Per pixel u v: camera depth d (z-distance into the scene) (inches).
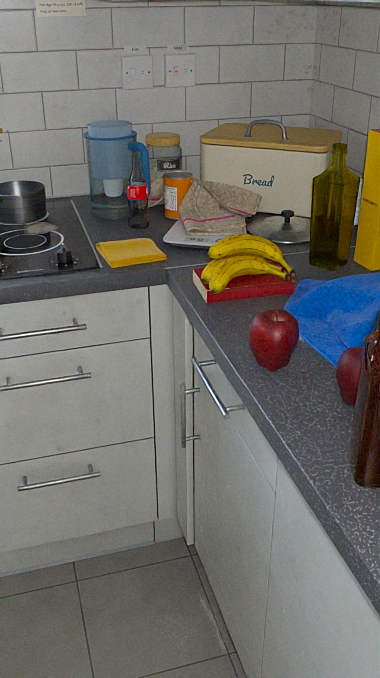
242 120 75.09
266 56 72.44
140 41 68.06
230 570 53.92
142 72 68.58
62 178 72.41
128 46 67.92
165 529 73.99
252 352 41.82
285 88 74.74
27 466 61.71
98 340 57.59
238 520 49.49
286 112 76.11
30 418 59.35
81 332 56.76
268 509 42.26
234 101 73.80
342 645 33.68
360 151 67.24
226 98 73.39
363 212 53.06
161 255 55.89
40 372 57.44
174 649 62.61
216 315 46.56
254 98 74.28
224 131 68.55
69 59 66.95
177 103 72.12
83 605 67.20
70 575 70.68
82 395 59.77
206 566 62.58
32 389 58.01
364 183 52.23
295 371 39.72
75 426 61.13
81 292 53.30
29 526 65.17
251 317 46.24
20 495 63.06
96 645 63.04
